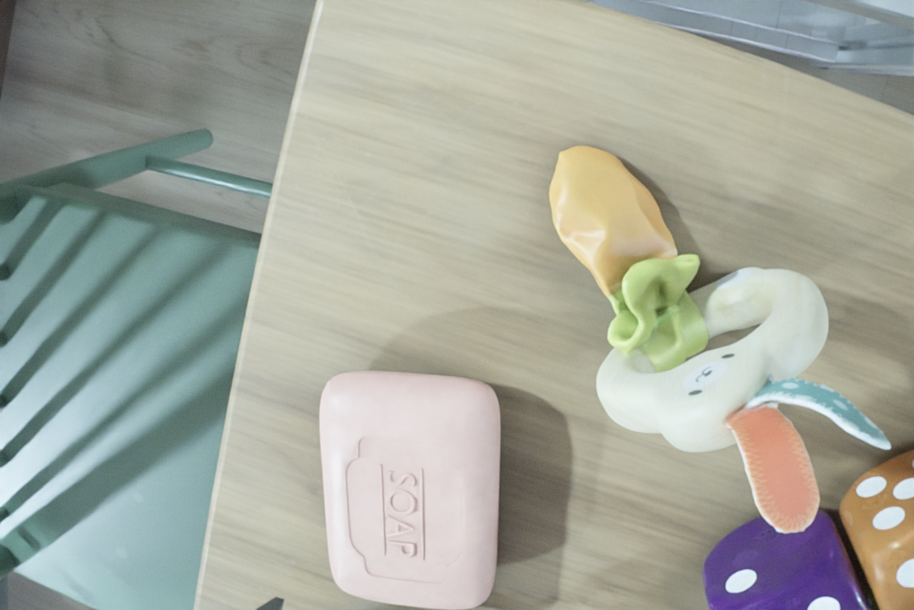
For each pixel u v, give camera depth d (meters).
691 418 0.194
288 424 0.312
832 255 0.258
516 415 0.294
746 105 0.249
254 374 0.308
